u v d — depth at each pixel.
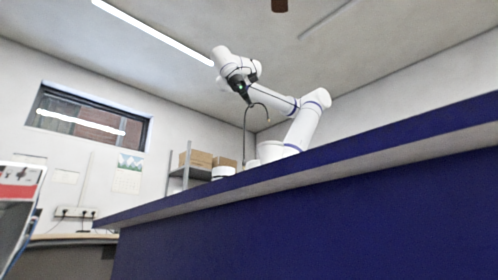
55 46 2.879
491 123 0.320
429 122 0.359
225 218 0.740
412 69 3.205
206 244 0.768
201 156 3.509
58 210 2.617
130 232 1.152
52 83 2.944
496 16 2.659
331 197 0.531
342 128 3.646
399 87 3.254
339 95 3.804
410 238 0.419
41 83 2.946
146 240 1.030
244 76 1.400
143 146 3.527
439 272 0.385
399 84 3.264
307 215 0.558
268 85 3.546
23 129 2.658
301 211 0.571
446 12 2.564
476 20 2.675
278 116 4.332
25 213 0.750
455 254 0.379
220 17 2.549
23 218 0.743
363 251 0.462
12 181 0.723
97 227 1.198
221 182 0.645
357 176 0.505
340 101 3.789
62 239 2.121
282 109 1.745
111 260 2.817
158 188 3.373
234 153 4.414
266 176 0.543
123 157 3.192
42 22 2.614
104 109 3.349
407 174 0.447
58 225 2.615
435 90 2.965
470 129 0.334
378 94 3.418
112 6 2.417
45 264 2.502
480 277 0.360
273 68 3.232
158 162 3.470
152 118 3.628
